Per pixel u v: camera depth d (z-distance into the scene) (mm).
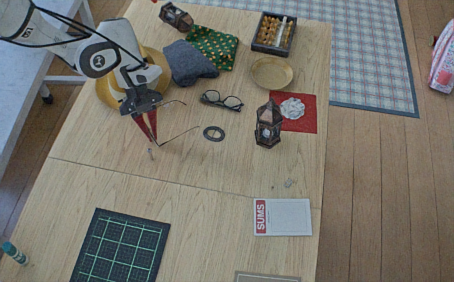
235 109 1219
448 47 2104
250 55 1381
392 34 2642
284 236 1006
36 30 879
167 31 1447
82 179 1081
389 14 2776
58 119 2144
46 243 966
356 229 1822
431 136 2149
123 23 969
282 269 955
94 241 975
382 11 2792
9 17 775
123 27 970
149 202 1049
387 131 2159
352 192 1935
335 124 2175
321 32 1467
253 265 960
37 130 2096
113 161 1118
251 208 1049
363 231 1816
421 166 2031
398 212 1875
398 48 2559
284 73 1329
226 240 996
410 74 2421
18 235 972
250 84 1302
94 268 934
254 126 1204
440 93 2345
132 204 1043
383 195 1928
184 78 1256
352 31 2636
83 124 1191
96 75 954
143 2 1551
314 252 982
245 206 1052
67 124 1190
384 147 2096
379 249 1765
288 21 1478
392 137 2136
